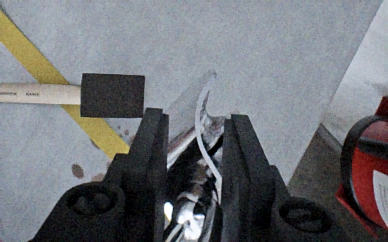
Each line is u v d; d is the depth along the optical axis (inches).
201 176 4.34
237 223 2.84
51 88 10.13
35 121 10.41
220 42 11.50
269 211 2.75
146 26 11.23
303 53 11.84
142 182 2.75
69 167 10.38
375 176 21.63
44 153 10.33
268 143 11.28
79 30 10.93
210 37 11.48
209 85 5.24
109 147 10.56
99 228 2.22
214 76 5.48
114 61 10.95
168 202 4.50
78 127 10.56
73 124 10.55
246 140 3.44
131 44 11.10
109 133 10.61
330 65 11.92
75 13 10.98
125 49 11.05
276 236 2.36
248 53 11.58
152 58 11.13
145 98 10.94
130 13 11.22
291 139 11.40
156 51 11.17
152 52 11.15
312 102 11.66
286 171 11.24
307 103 11.63
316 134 47.75
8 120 10.32
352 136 24.99
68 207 2.54
